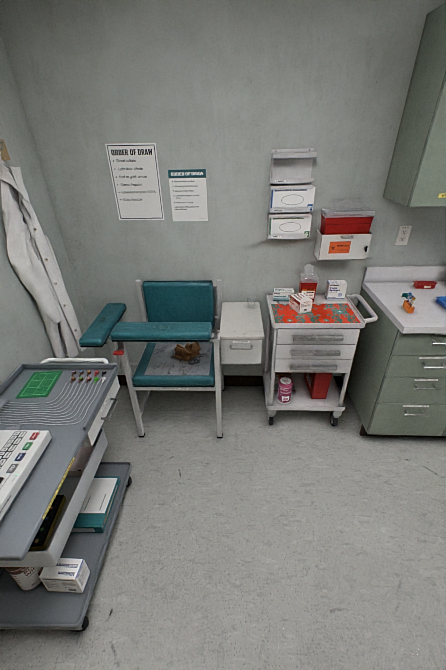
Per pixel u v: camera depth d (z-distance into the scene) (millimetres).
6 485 991
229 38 1542
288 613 1394
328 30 1517
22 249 1587
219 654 1294
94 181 1884
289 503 1795
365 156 1770
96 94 1672
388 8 1476
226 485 1895
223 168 1823
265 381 2378
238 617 1386
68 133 1766
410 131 1589
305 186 1778
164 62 1595
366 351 2072
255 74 1605
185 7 1494
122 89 1656
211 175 1843
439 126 1420
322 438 2171
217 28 1526
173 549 1612
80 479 1361
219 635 1340
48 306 1750
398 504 1783
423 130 1482
